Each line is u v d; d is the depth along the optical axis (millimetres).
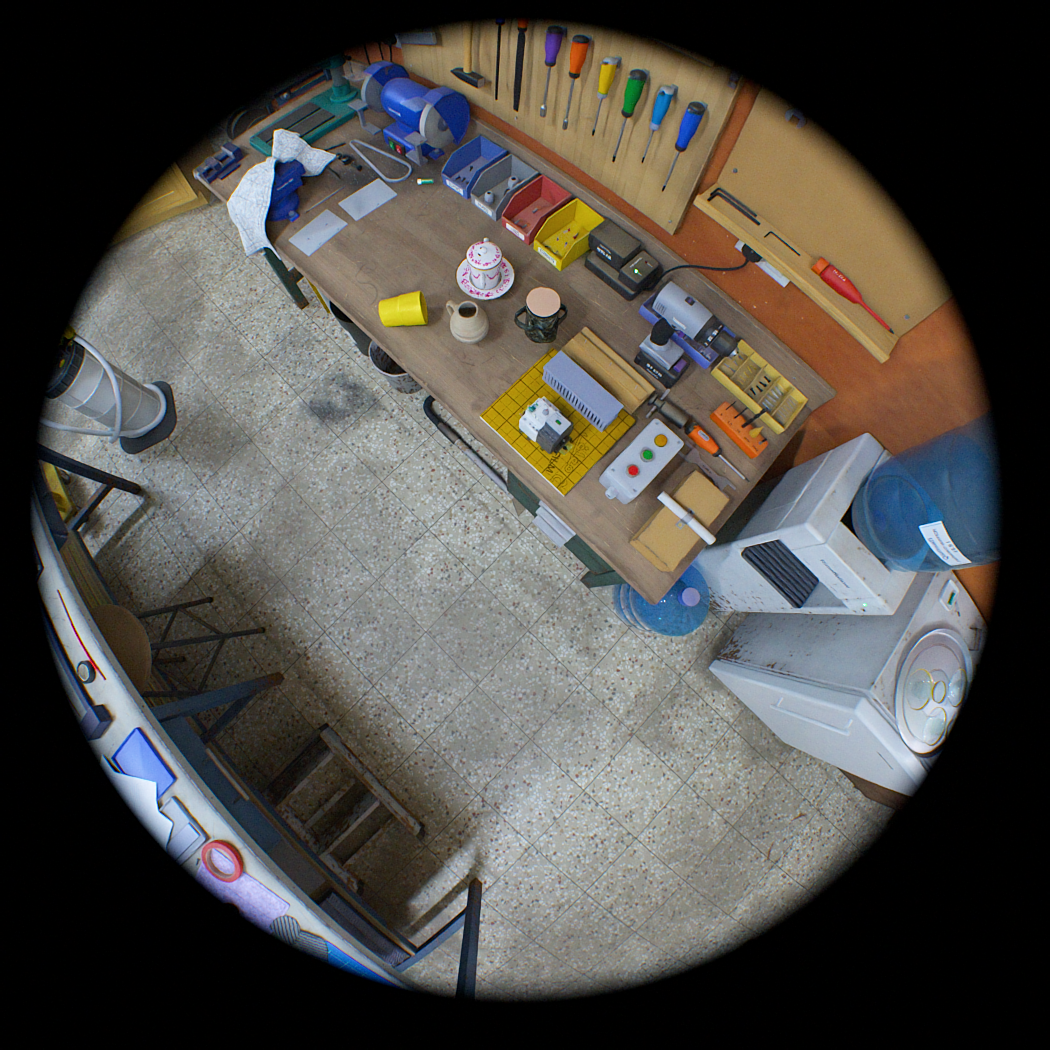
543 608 1755
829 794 1619
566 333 1077
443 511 1826
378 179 1171
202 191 2083
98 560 1725
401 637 1713
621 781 1623
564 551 1806
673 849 1568
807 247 768
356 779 1571
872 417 945
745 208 790
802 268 768
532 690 1687
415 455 1873
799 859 1556
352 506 1818
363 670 1682
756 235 780
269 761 1591
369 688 1668
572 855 1557
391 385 1884
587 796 1608
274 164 992
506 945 1467
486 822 1576
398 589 1752
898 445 936
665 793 1616
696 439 1003
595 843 1569
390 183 1170
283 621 1709
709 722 1679
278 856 1335
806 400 1030
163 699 1442
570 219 1138
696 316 838
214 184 1170
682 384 1058
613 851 1564
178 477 1819
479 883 1505
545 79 858
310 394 1919
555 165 1093
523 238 1122
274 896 794
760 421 1045
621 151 891
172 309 2002
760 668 1394
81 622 903
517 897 1515
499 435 1009
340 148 1202
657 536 910
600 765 1634
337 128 1225
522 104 963
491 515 1828
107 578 1711
